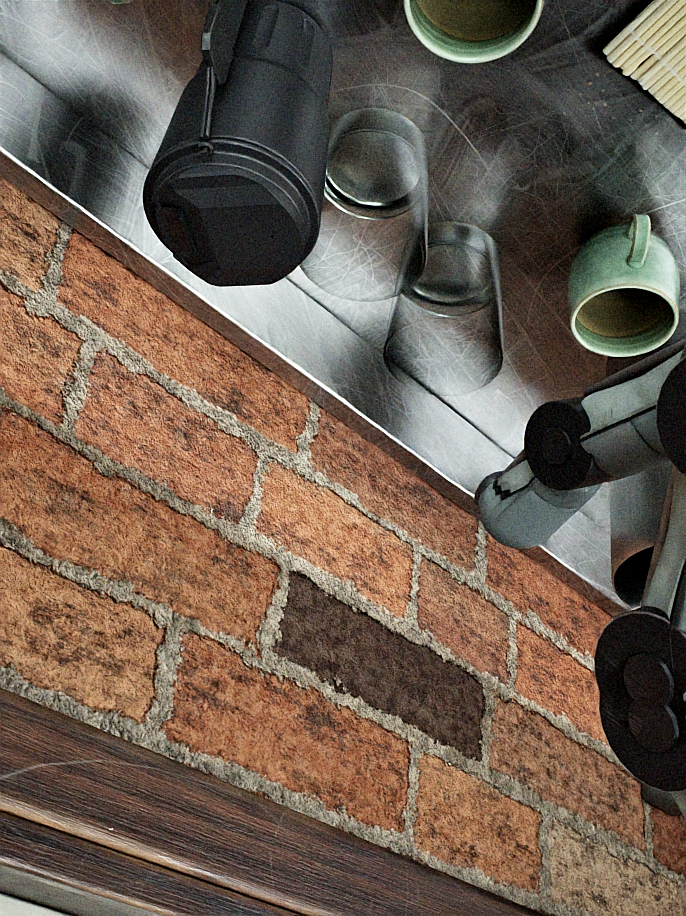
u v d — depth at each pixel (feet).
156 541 2.092
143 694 1.952
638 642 0.431
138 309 2.264
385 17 1.963
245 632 2.183
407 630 2.561
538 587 3.050
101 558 1.984
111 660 1.927
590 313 2.371
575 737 2.934
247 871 1.021
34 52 2.119
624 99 2.043
